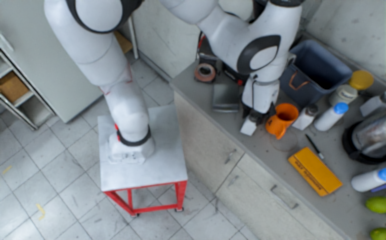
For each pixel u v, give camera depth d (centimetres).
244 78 89.1
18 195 188.9
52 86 161.4
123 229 172.2
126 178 95.2
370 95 86.3
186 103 103.8
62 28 40.4
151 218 172.4
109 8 32.0
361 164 79.6
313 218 86.5
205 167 140.0
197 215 169.6
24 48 131.0
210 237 164.3
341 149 81.8
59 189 186.6
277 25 50.0
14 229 181.1
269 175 90.3
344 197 77.1
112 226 173.7
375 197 72.0
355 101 86.3
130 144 85.3
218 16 53.6
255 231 147.3
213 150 114.9
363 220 74.6
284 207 97.9
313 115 77.4
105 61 48.2
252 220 138.2
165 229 169.1
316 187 76.9
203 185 175.4
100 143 101.0
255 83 65.8
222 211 168.5
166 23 154.0
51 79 156.8
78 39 42.2
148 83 206.7
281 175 81.4
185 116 113.8
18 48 128.9
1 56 154.9
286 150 83.7
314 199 77.9
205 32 56.2
